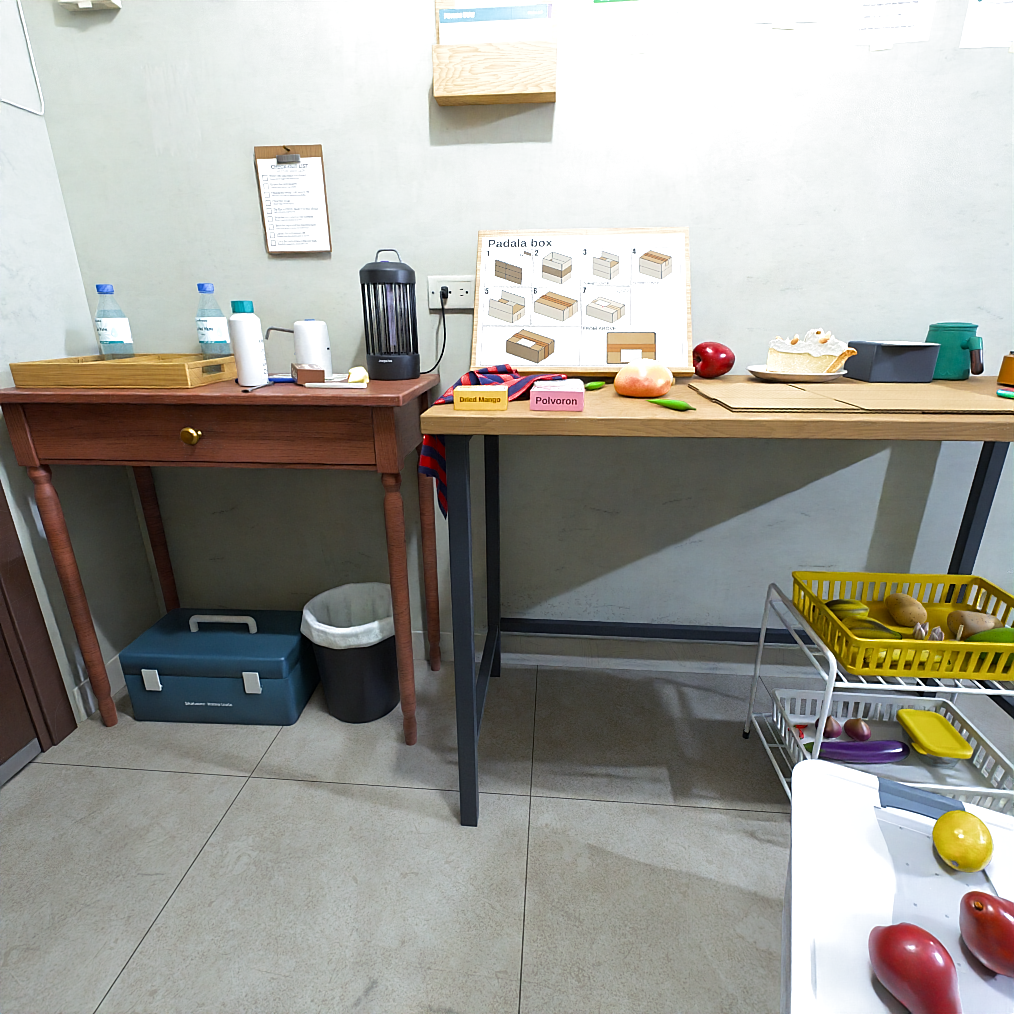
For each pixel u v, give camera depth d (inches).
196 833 41.41
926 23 40.57
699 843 40.41
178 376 41.80
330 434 40.75
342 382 45.37
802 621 39.32
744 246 46.28
